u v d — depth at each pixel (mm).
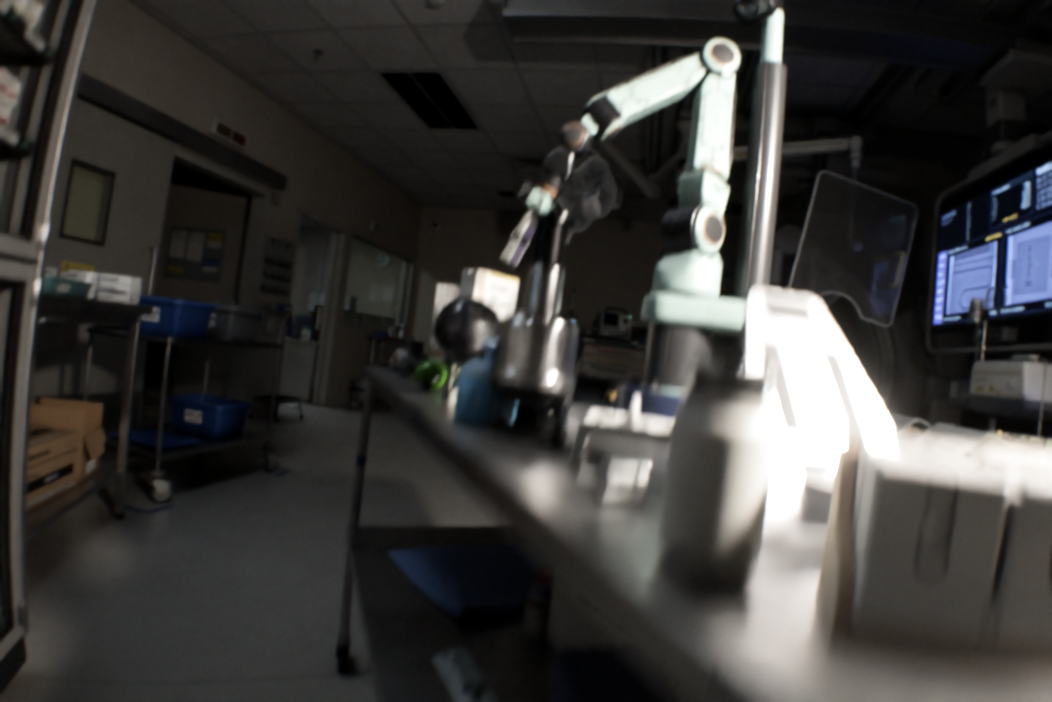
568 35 3005
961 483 194
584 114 853
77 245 3287
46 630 1376
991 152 2700
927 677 176
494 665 924
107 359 3612
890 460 204
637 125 4819
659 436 491
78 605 1554
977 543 190
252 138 4884
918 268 6696
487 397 676
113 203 3510
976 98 3420
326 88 4732
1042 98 3185
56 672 1212
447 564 1327
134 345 2307
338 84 4644
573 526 320
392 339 7195
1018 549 185
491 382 618
